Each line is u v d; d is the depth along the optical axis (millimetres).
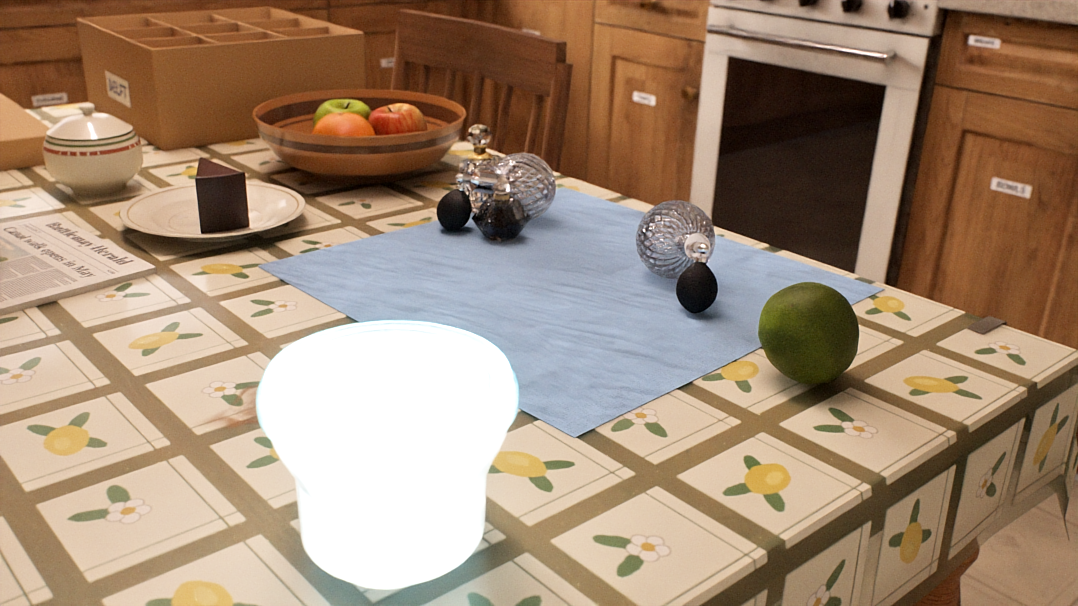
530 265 944
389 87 2962
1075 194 1841
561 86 1368
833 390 738
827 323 700
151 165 1216
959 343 814
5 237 956
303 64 1351
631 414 692
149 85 1256
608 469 628
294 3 2683
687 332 817
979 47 1905
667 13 2461
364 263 936
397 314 832
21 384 706
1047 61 1817
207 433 657
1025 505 1934
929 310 875
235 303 845
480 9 2984
